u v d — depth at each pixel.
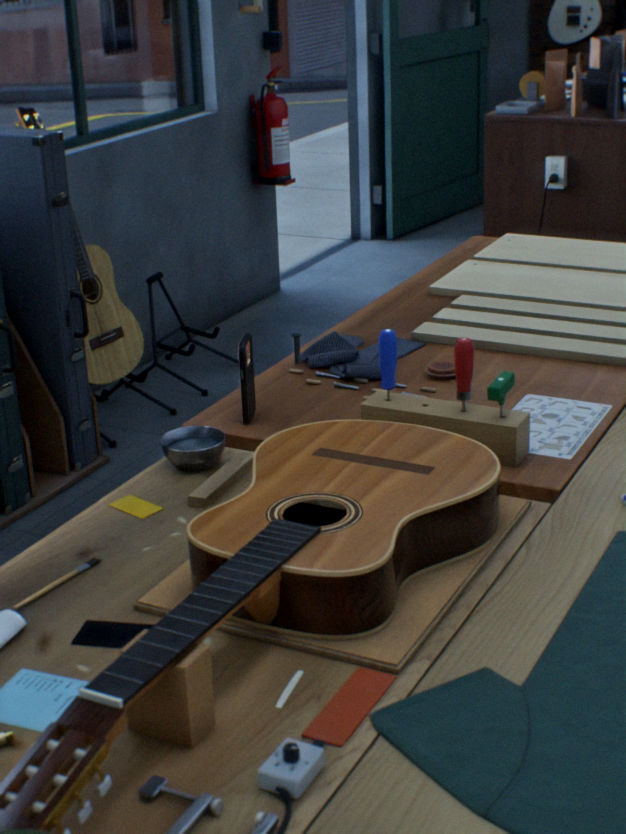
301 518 1.869
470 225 7.230
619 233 4.783
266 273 5.985
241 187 5.667
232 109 5.504
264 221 5.897
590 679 1.472
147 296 5.128
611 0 7.624
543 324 2.676
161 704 1.381
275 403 2.352
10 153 3.811
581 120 4.695
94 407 4.199
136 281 5.044
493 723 1.400
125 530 1.886
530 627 1.592
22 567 1.789
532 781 1.304
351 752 1.369
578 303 2.818
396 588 1.634
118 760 1.369
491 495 1.756
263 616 1.566
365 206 6.928
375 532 1.617
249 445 2.210
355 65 6.666
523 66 8.052
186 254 5.342
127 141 4.856
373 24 6.635
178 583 1.706
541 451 2.101
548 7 7.829
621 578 1.690
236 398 2.383
